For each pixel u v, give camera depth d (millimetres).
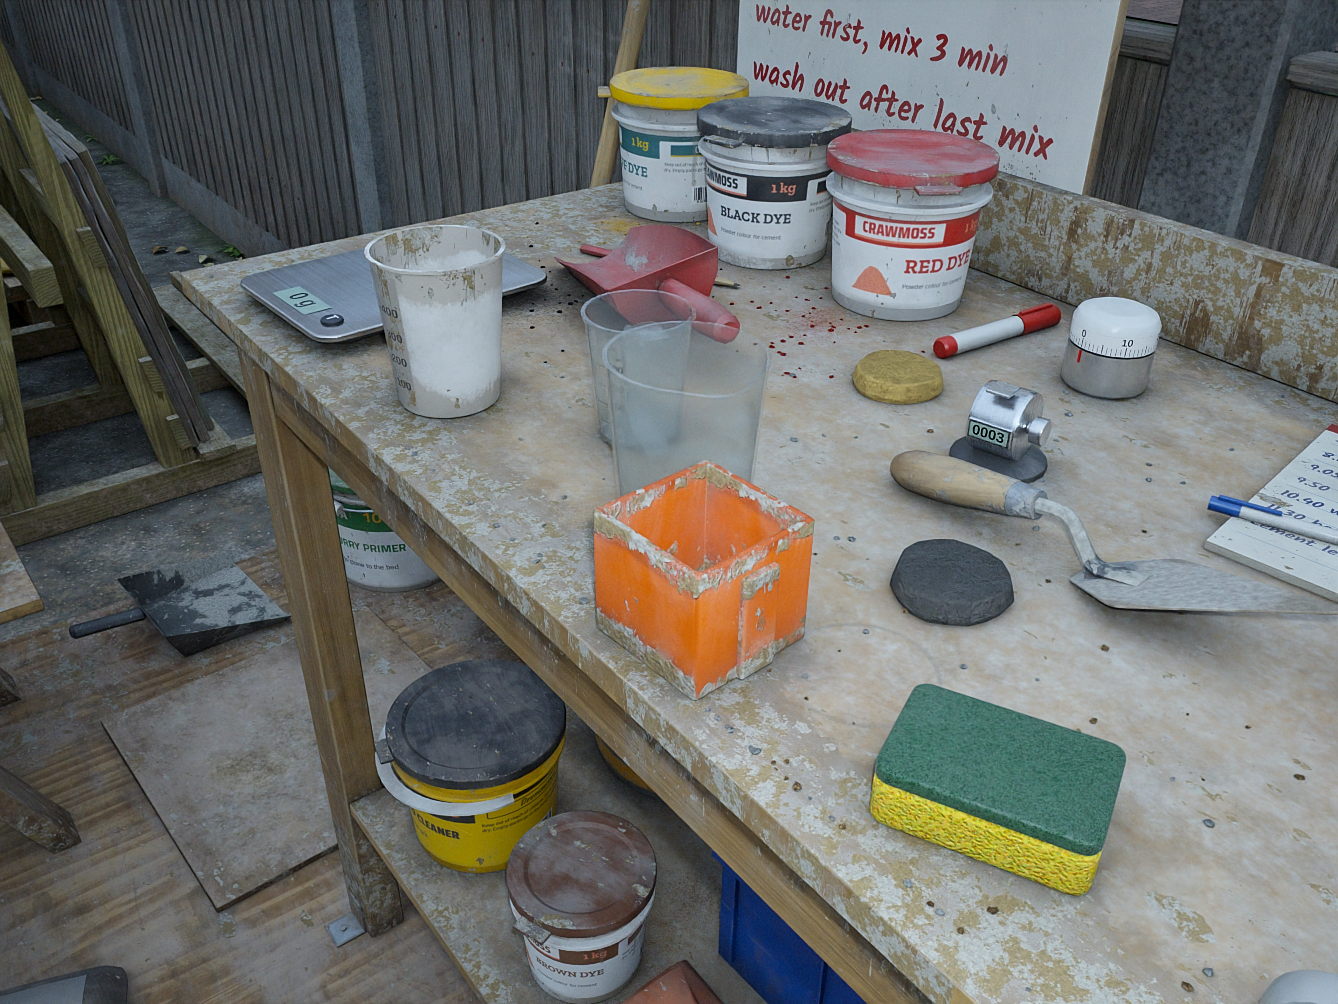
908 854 489
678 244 1001
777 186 1028
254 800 1624
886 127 1134
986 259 1067
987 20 1006
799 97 1216
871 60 1123
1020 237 1030
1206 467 771
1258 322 880
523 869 1081
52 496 2204
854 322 973
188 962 1415
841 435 803
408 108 2294
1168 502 733
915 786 481
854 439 799
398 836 1279
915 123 1104
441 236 828
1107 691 578
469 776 1147
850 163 921
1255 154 995
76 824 1599
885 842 494
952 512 720
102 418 2615
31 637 1945
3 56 1837
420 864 1246
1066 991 434
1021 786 479
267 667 1868
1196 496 739
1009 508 676
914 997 517
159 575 2037
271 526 2252
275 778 1661
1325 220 976
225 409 2667
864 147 971
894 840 495
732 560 542
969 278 1063
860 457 777
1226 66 986
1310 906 468
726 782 530
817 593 646
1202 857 489
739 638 569
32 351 2878
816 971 1017
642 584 566
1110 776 484
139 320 2154
